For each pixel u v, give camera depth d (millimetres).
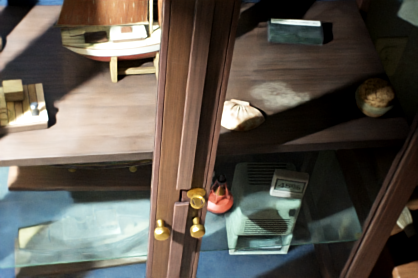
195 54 892
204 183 1117
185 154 1043
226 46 899
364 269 1415
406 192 1221
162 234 1157
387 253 1484
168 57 899
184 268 1311
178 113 982
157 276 1319
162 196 1127
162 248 1247
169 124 997
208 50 890
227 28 876
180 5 838
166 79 929
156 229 1161
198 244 1254
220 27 873
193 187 1121
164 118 986
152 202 1136
